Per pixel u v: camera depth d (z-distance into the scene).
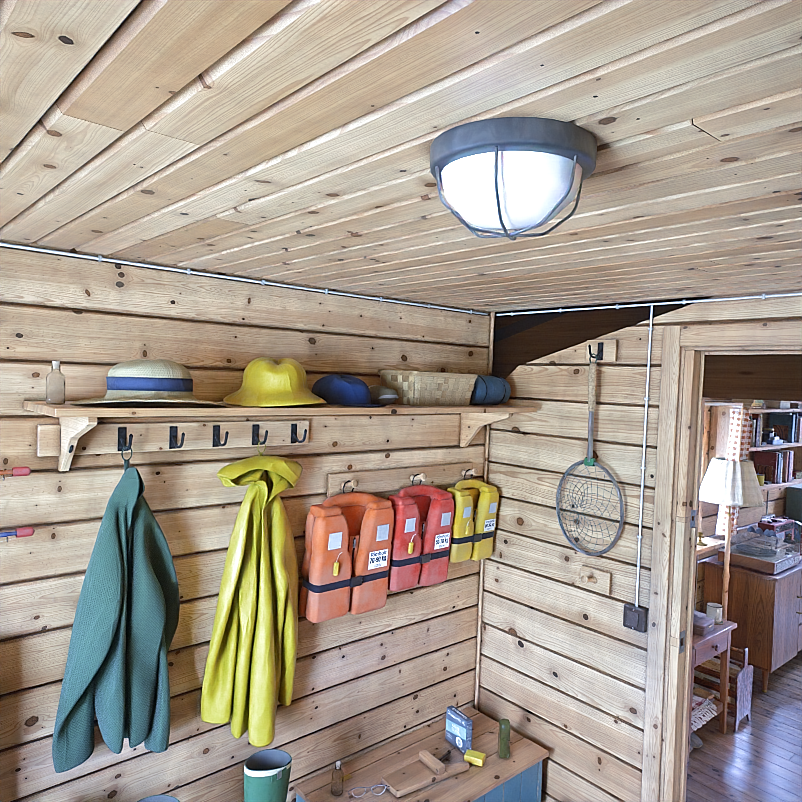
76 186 1.081
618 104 0.687
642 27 0.541
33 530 1.596
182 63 0.633
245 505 1.927
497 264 1.633
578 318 2.491
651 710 2.204
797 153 0.814
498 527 2.726
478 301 2.401
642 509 2.238
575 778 2.444
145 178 1.044
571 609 2.455
